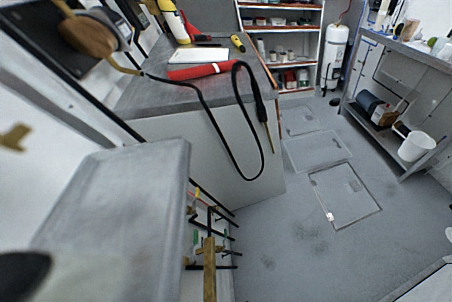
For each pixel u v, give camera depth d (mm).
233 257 942
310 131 1751
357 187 1323
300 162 1449
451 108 1166
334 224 1109
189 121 501
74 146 304
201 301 539
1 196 206
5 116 229
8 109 234
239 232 1033
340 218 1139
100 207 271
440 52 860
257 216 1108
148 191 295
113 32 379
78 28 323
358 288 888
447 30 1065
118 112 410
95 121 354
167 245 225
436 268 976
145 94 463
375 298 865
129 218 263
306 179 1337
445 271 894
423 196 1307
